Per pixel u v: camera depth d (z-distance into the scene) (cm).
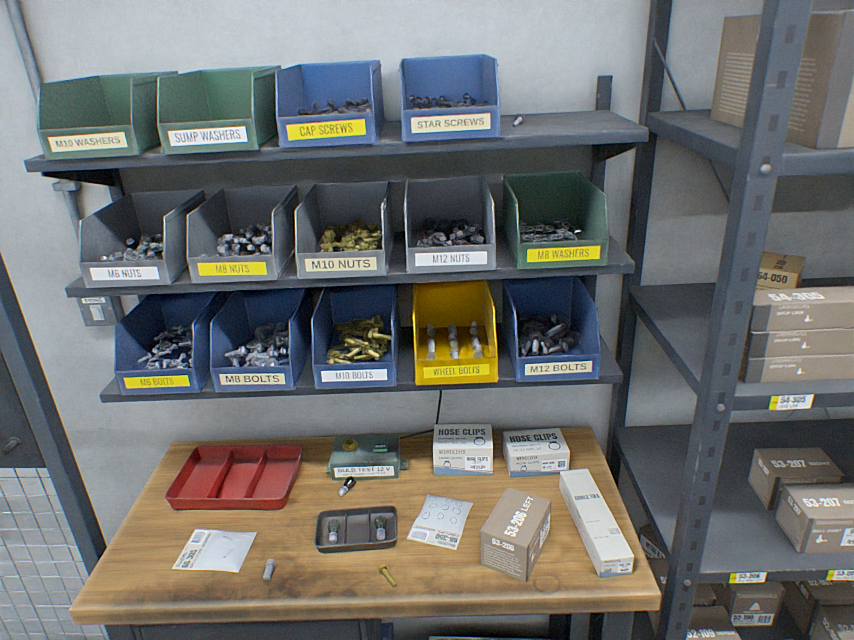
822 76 76.7
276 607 107.3
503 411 149.1
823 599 132.4
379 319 130.5
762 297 92.4
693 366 101.2
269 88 103.3
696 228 128.9
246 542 119.8
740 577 108.9
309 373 119.6
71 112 103.9
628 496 159.9
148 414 150.6
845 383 94.4
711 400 92.7
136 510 130.6
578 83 116.9
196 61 116.0
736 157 82.1
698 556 106.4
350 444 137.5
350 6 111.7
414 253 103.0
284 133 94.7
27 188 126.8
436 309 132.5
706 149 91.0
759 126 75.6
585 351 120.3
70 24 113.5
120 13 112.7
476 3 111.3
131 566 116.7
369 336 120.3
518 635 183.2
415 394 147.2
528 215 123.6
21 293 137.0
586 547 114.6
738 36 95.4
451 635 183.5
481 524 121.8
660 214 127.7
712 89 117.1
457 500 127.8
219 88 113.5
